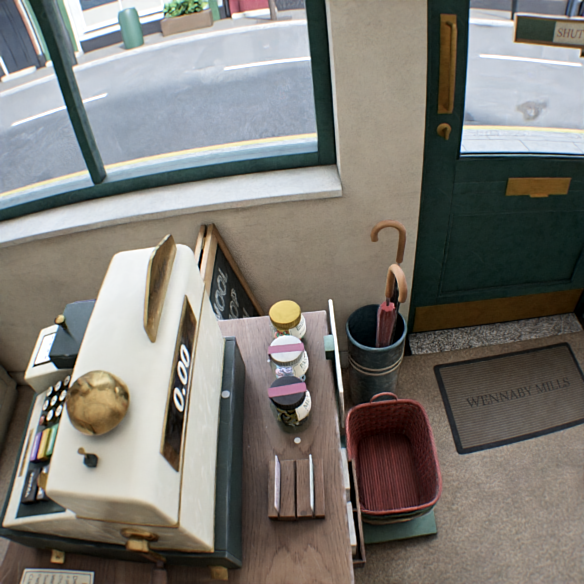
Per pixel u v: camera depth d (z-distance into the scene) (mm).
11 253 1400
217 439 671
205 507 551
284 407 724
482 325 2070
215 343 747
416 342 2040
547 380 1798
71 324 690
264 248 1476
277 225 1411
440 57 1145
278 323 847
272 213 1377
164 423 457
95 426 407
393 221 1302
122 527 457
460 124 1315
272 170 1404
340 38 988
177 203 1323
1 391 1771
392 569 1326
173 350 528
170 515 423
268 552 629
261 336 958
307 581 588
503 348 1963
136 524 434
